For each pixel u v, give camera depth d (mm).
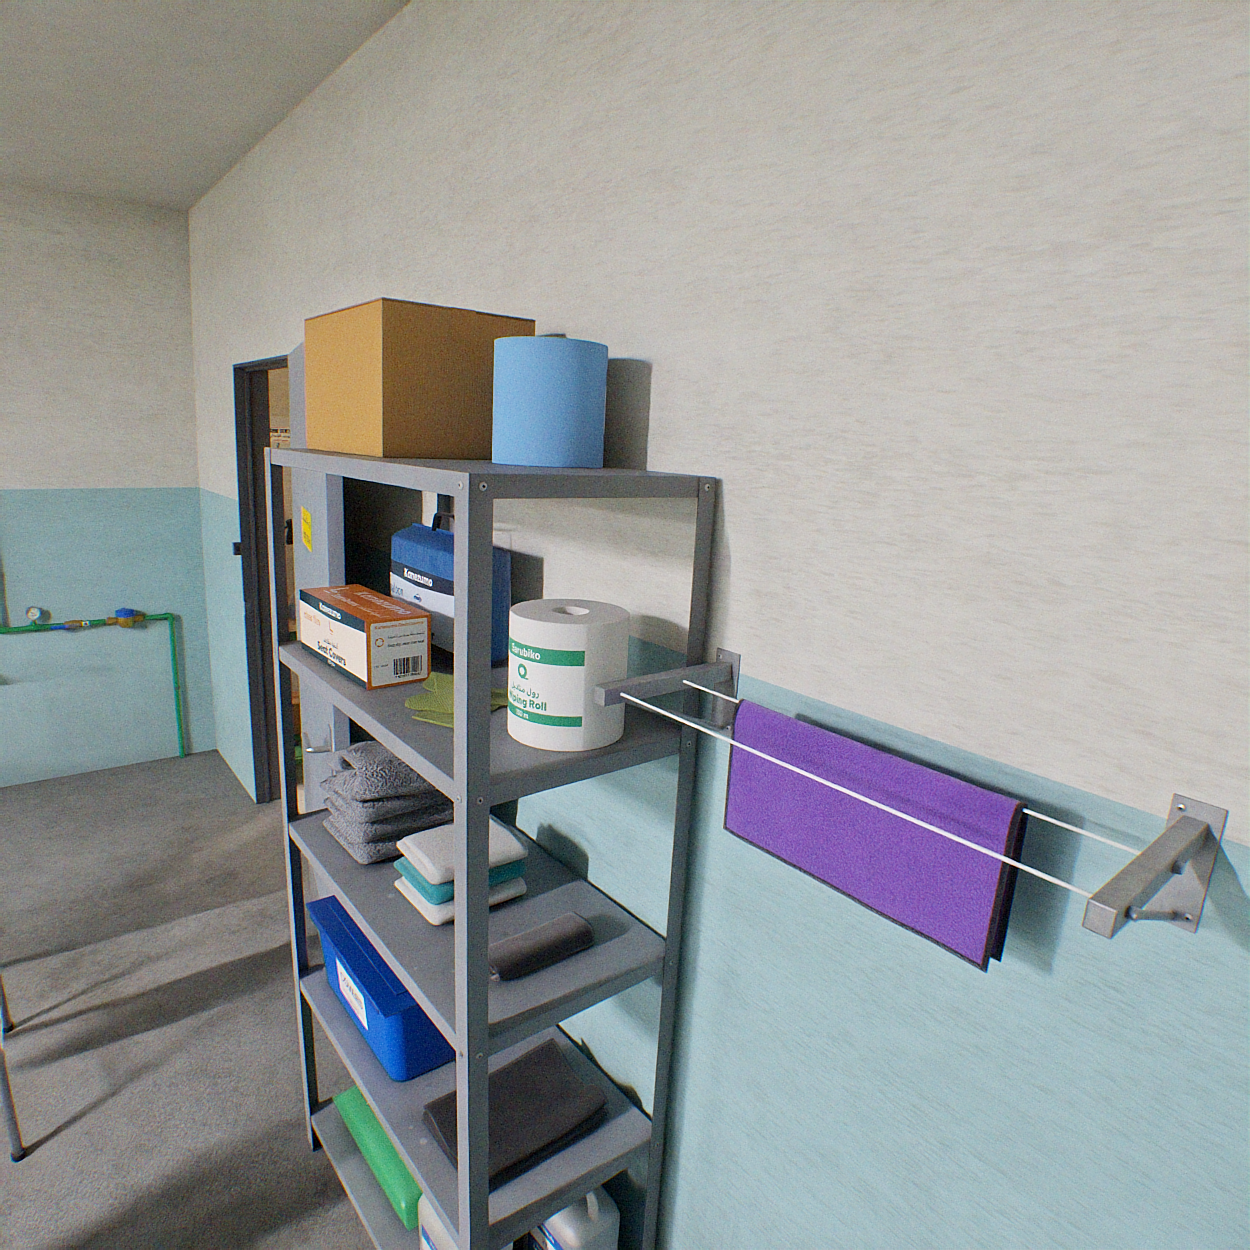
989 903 828
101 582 3965
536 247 1557
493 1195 1354
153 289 3841
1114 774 833
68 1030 2327
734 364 1192
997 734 932
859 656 1074
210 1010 2471
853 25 972
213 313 3615
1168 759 790
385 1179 1728
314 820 1805
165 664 4241
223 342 3513
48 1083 2123
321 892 2629
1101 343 799
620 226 1358
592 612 1252
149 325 3864
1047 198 822
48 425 3681
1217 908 765
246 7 1900
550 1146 1443
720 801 1313
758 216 1126
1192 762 773
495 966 1288
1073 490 837
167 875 3206
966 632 950
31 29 1990
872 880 942
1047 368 844
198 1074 2213
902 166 946
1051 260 827
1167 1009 808
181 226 3857
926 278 940
